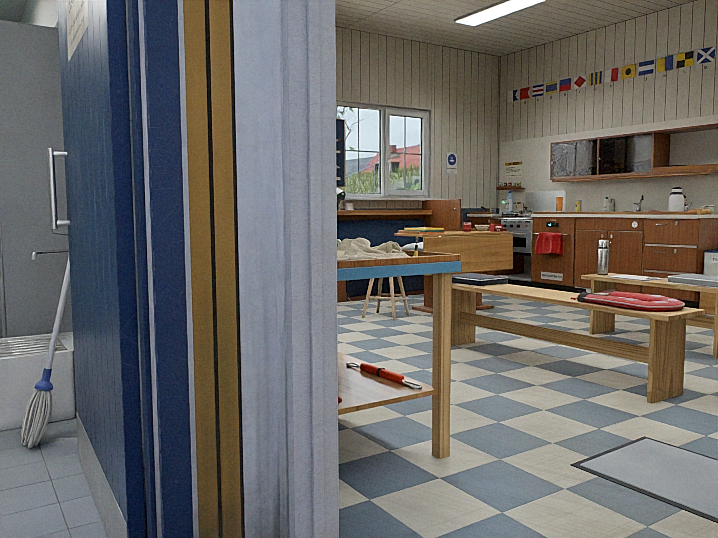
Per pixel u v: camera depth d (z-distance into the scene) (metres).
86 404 2.043
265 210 1.467
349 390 2.333
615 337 4.585
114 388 1.531
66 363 2.789
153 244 1.322
